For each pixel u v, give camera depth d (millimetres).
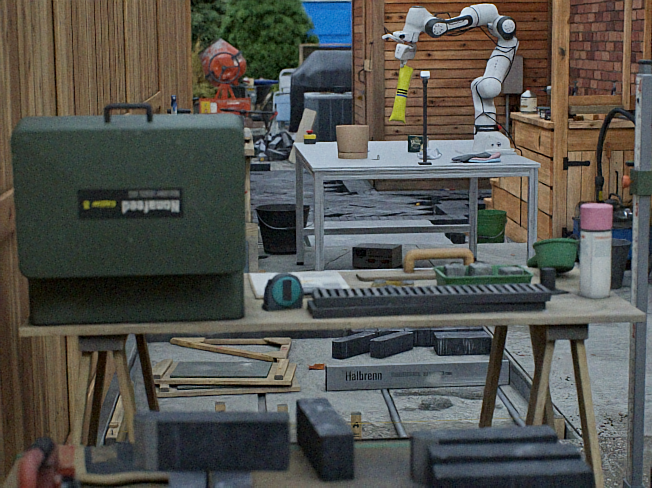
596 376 5343
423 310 2794
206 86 22865
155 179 2558
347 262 8129
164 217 2584
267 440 2037
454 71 11831
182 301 2741
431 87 11853
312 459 2315
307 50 18622
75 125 2532
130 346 5945
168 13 10266
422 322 2757
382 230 8053
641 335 3317
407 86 6979
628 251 7191
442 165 6480
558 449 2142
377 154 7110
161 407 5259
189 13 13573
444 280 2998
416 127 11885
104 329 2716
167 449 2045
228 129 2542
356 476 2269
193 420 2039
